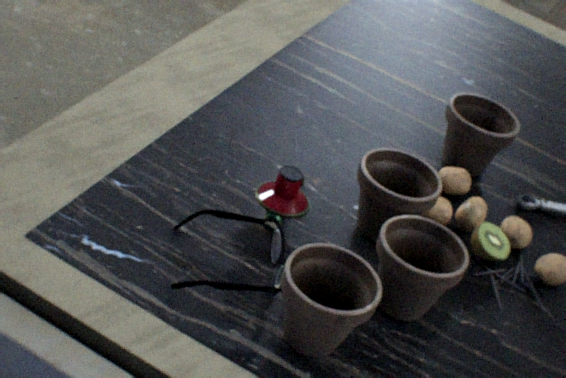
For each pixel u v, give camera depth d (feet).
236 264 4.193
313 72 5.634
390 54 6.055
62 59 10.677
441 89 5.874
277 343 3.889
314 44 5.902
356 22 6.280
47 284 3.822
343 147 5.106
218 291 4.035
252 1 6.153
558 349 4.287
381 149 4.558
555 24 10.376
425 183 4.560
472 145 5.016
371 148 5.167
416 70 5.980
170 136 4.793
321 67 5.704
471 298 4.413
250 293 4.075
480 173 5.253
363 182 4.383
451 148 5.114
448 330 4.205
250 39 5.758
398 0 6.716
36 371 3.653
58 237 4.039
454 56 6.267
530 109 5.977
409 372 3.947
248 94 5.272
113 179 4.425
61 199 4.234
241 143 4.900
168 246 4.171
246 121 5.064
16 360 3.681
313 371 3.820
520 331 4.318
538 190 5.273
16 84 10.094
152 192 4.424
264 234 4.395
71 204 4.219
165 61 5.329
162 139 4.757
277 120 5.146
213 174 4.643
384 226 4.102
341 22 6.225
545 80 6.350
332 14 6.281
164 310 3.872
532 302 4.501
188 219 4.256
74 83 10.375
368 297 3.834
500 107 5.202
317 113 5.300
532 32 6.902
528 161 5.484
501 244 4.619
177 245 4.191
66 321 3.759
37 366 3.637
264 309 4.022
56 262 3.929
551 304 4.525
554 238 4.955
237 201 4.530
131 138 4.707
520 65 6.424
